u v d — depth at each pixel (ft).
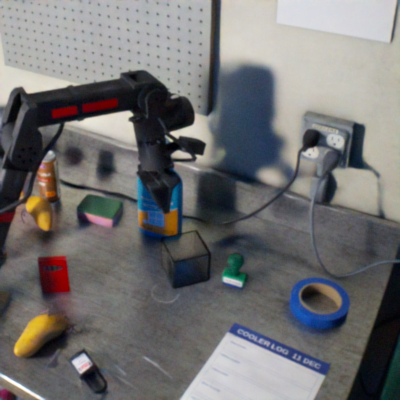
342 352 3.309
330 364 3.236
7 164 3.323
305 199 4.155
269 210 4.360
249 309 3.673
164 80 4.398
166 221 4.228
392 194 3.814
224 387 3.172
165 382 3.242
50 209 4.394
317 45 3.694
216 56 4.156
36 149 3.303
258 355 3.345
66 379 3.301
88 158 5.244
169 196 3.734
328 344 3.372
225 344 3.437
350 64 3.619
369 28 3.433
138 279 3.980
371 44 3.489
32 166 3.340
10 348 3.519
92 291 3.908
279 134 4.130
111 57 4.599
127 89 3.456
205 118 4.438
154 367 3.339
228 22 3.988
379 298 3.645
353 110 3.735
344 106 3.760
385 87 3.548
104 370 3.342
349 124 3.725
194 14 4.014
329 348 3.346
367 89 3.622
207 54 4.091
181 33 4.139
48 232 4.470
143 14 4.252
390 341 4.310
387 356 4.385
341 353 3.304
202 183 4.621
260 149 4.274
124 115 4.890
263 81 4.026
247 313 3.646
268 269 3.972
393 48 3.420
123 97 3.460
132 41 4.412
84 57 4.751
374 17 3.388
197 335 3.524
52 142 3.574
